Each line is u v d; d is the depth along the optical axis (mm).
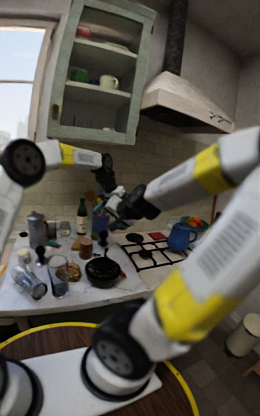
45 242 821
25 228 927
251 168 179
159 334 179
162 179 347
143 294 661
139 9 470
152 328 186
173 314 176
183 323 162
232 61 1096
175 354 171
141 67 609
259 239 131
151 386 260
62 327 419
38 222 749
